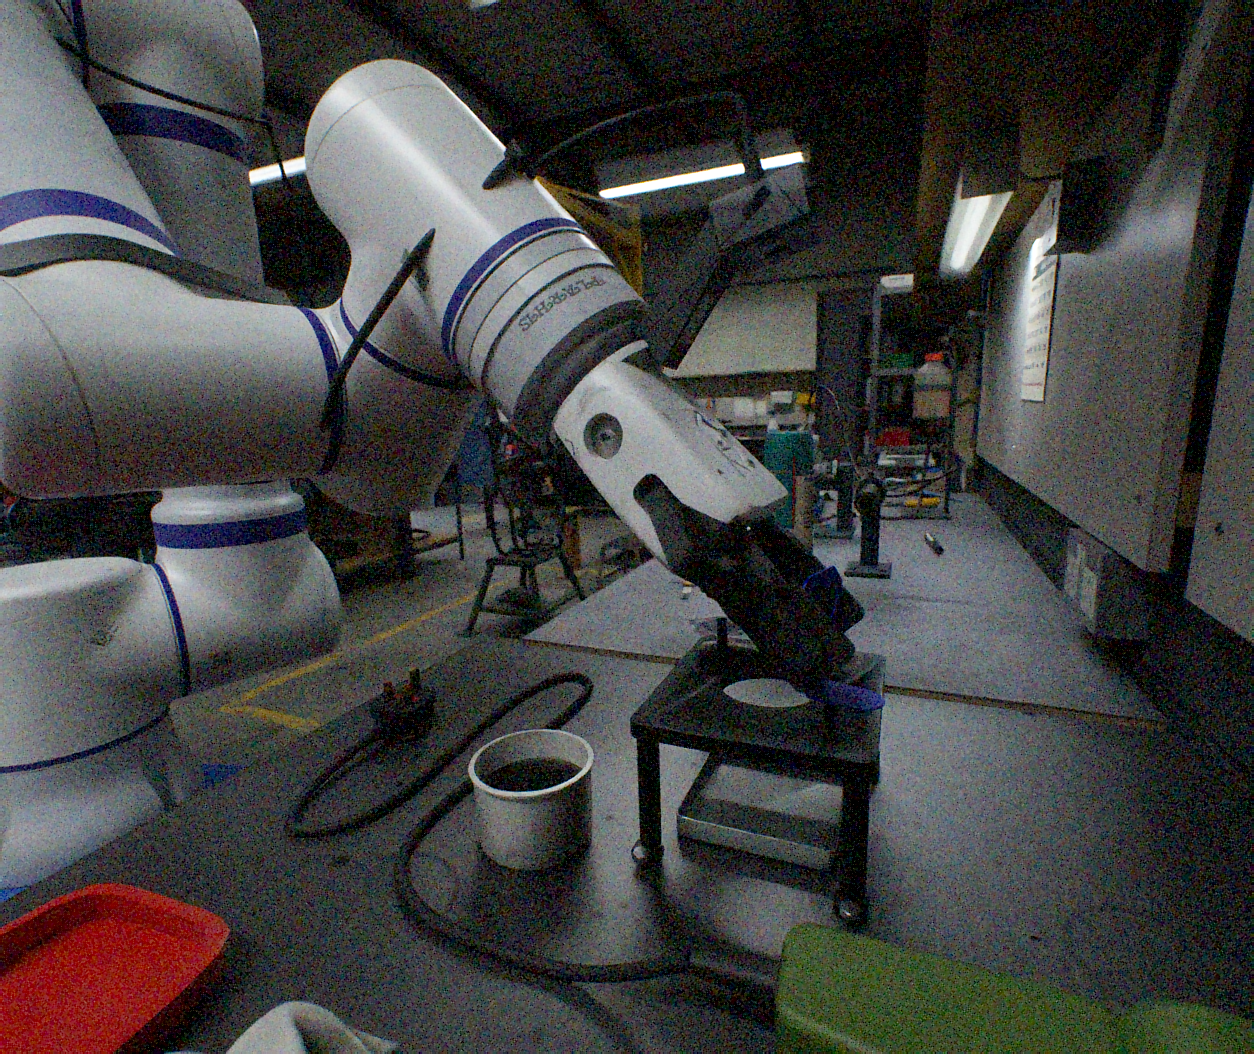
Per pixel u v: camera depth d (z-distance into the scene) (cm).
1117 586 62.7
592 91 551.6
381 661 314.3
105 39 58.8
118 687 64.2
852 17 463.8
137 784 65.8
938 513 152.1
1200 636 52.4
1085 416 74.7
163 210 63.2
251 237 69.8
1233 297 42.8
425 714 55.0
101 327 28.0
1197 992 29.5
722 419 674.8
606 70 519.2
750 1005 29.1
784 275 644.8
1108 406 66.5
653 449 27.1
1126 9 61.4
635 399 27.6
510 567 502.8
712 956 27.1
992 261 163.1
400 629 361.6
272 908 36.0
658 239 689.2
